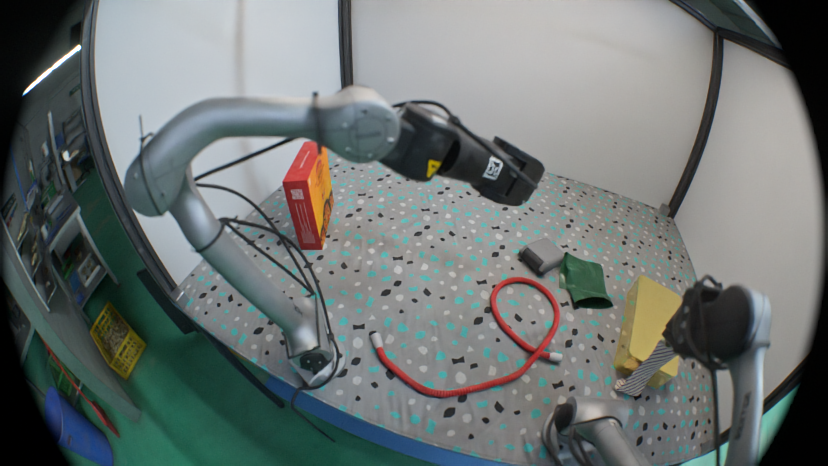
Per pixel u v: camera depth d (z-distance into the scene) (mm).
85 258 1499
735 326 112
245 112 220
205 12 445
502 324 602
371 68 1098
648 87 733
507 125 1067
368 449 1114
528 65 889
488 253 777
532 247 734
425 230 838
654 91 728
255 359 526
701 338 163
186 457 868
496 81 972
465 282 704
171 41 400
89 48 157
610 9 620
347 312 632
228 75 621
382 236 815
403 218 874
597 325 602
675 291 660
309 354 425
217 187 352
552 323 614
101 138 302
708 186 682
